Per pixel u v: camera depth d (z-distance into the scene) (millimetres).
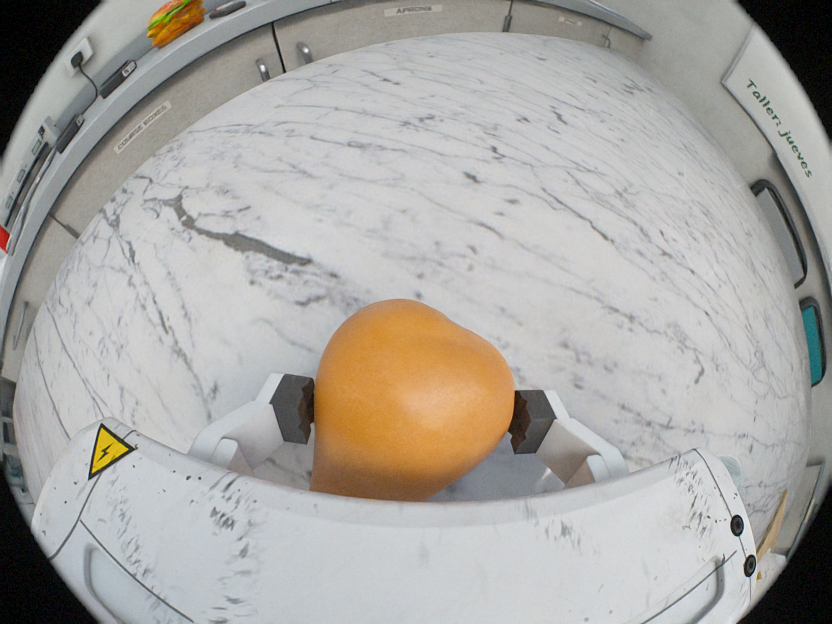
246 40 201
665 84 532
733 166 262
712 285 162
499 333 143
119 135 170
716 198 204
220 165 172
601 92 235
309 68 217
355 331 81
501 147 182
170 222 157
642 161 197
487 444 76
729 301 160
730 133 394
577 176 179
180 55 144
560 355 141
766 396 132
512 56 241
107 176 198
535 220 164
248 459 70
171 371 128
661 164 201
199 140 185
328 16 233
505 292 149
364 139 178
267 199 162
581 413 132
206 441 57
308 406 91
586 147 191
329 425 76
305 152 174
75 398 108
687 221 180
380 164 171
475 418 71
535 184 173
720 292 161
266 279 146
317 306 143
